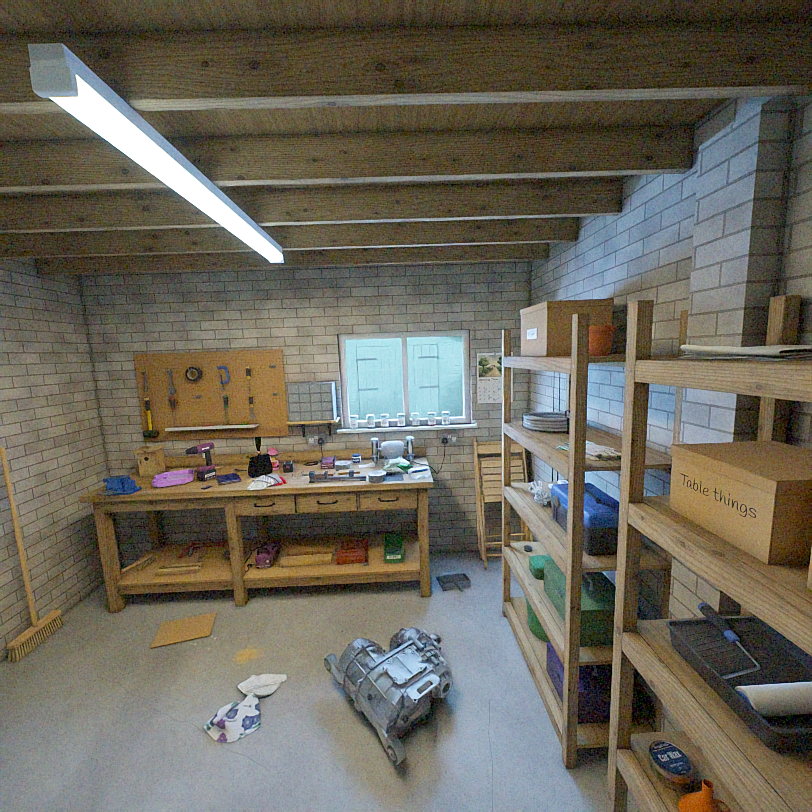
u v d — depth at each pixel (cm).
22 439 253.8
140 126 100.5
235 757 174.2
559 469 158.7
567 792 155.8
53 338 279.8
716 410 124.2
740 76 97.6
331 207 183.6
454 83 96.1
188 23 91.1
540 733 180.0
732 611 126.8
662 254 160.4
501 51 95.3
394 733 176.6
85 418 305.6
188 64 93.9
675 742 124.2
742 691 89.7
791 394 64.1
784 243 110.4
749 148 109.3
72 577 287.9
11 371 248.3
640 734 127.2
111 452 325.3
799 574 74.7
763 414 112.0
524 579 215.0
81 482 299.4
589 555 160.7
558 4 89.6
